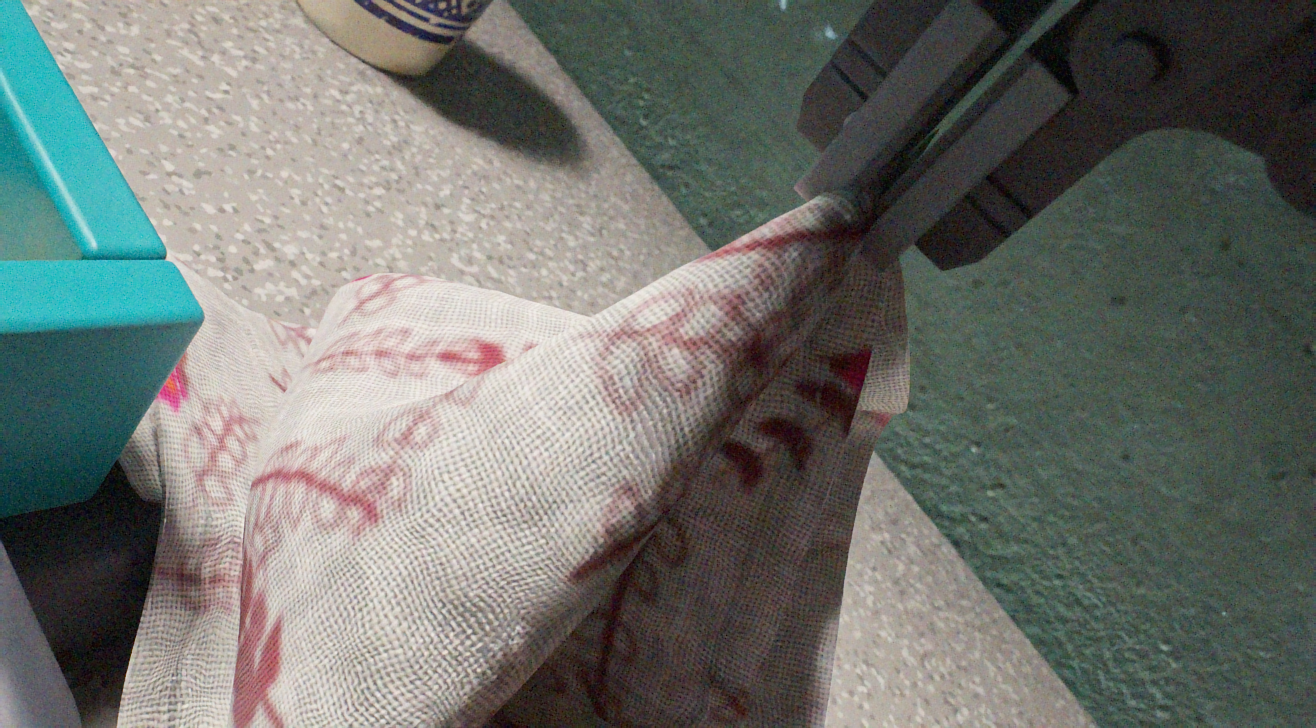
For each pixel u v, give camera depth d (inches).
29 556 6.00
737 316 4.89
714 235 18.49
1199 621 14.70
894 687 12.29
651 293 5.13
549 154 16.33
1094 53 3.89
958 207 4.87
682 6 18.53
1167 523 14.84
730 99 18.14
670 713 7.23
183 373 7.03
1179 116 4.02
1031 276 15.61
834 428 6.13
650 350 4.94
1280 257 13.86
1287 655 14.14
